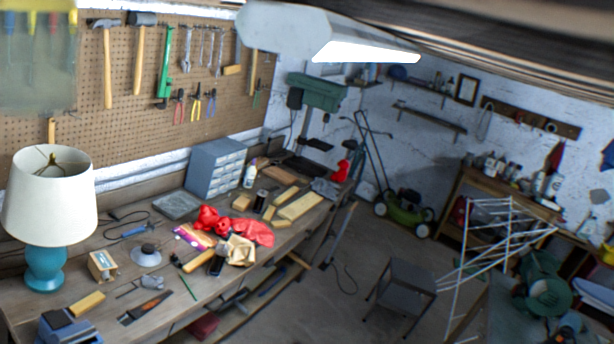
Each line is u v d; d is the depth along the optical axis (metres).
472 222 1.702
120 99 1.390
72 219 0.929
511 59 0.154
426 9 0.249
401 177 2.715
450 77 2.060
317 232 1.898
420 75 2.418
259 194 1.471
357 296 1.735
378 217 2.572
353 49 0.346
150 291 1.091
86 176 0.941
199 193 1.662
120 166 1.564
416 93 2.487
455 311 1.206
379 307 1.566
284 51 0.340
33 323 0.980
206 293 1.055
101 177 1.537
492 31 0.170
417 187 2.506
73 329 0.801
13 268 1.219
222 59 1.599
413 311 1.228
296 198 1.589
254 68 1.647
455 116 2.038
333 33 0.289
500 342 0.418
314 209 1.471
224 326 1.592
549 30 0.108
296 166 1.898
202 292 1.062
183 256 1.254
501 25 0.158
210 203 1.606
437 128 2.262
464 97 1.908
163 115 1.529
